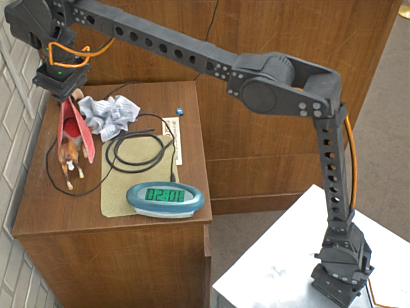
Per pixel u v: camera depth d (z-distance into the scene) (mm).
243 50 1369
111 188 1021
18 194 1071
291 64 600
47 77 768
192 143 1139
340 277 818
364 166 2323
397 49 3186
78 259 1063
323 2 1265
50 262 1060
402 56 3117
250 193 1989
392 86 2851
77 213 971
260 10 1265
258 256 950
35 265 1065
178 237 1028
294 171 1891
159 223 954
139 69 1386
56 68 760
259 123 1635
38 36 681
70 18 660
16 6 653
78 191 1018
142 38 629
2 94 1018
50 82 777
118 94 1291
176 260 1118
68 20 658
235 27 1301
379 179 2256
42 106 1310
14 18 704
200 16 1261
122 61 1356
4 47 1012
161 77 1420
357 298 881
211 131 1643
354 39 1378
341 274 809
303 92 549
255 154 1775
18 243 1053
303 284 902
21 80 1148
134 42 642
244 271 923
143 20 639
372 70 1487
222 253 1930
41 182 1038
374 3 1285
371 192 2192
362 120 2599
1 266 946
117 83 1421
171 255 1094
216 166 1810
